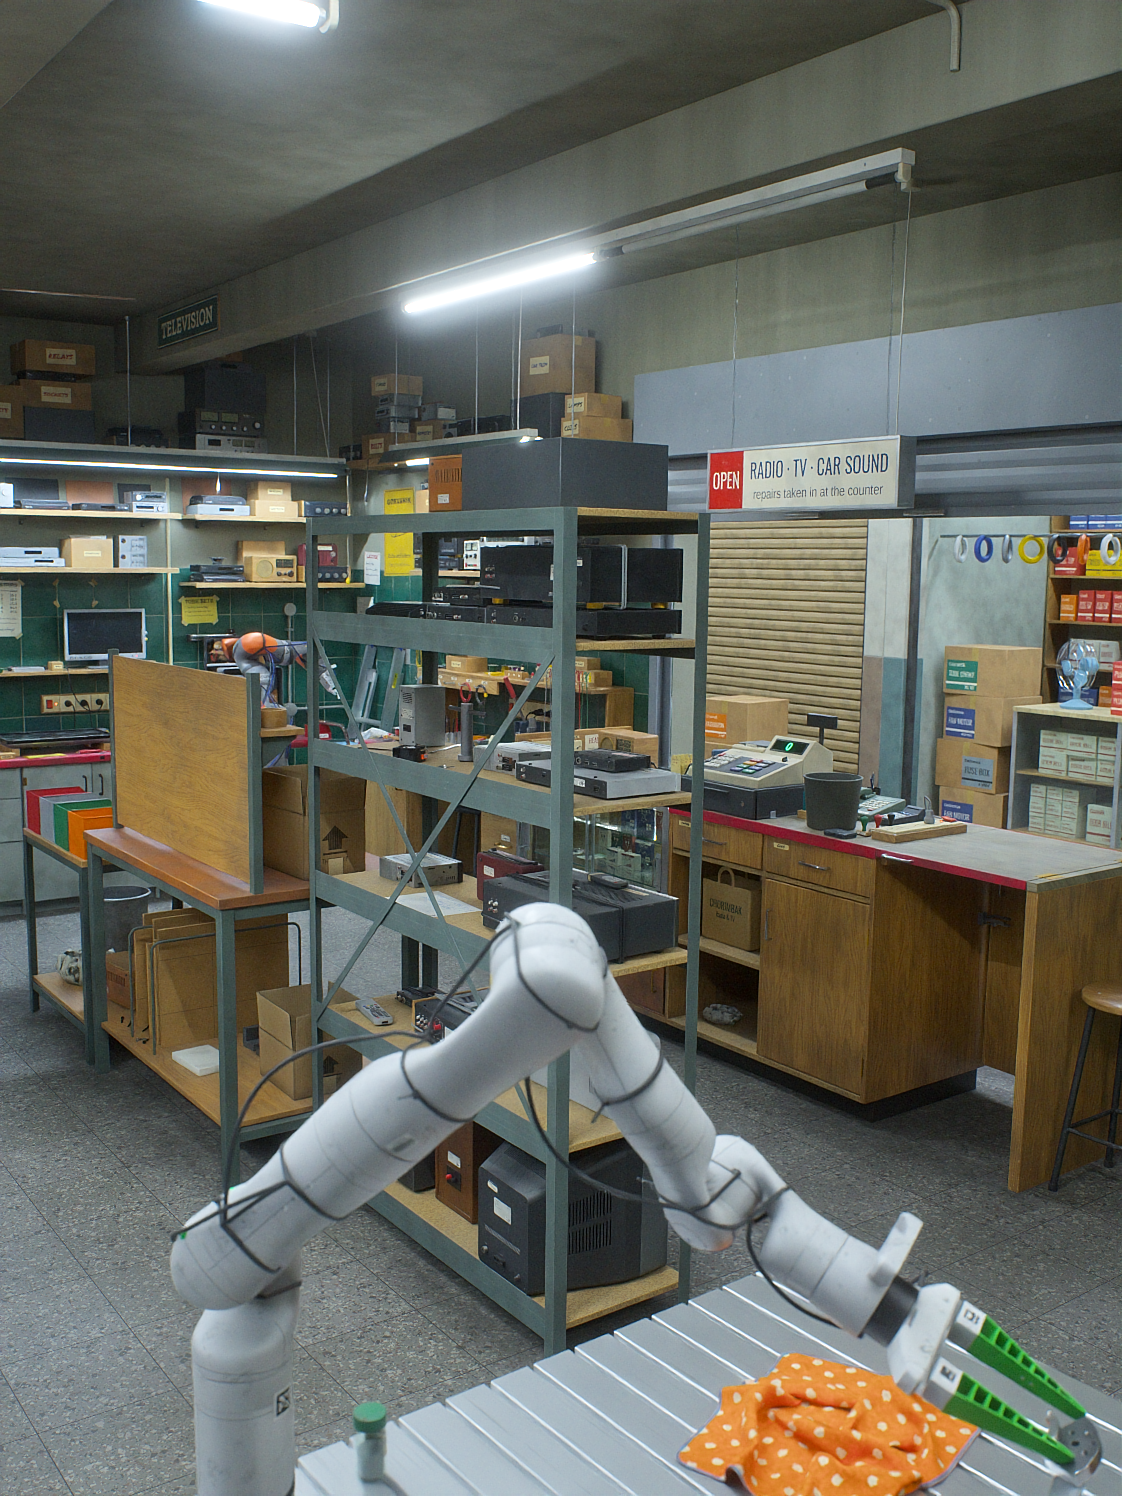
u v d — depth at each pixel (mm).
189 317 6764
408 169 4550
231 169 4561
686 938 5254
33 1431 2869
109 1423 2905
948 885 4664
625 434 6394
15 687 7584
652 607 3176
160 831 4537
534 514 2985
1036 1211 3956
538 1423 1538
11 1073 4905
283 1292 1304
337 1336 3266
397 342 8090
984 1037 4874
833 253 5395
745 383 5547
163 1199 3957
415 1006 3790
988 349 4620
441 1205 3735
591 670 6639
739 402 5582
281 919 4855
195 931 4673
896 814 4851
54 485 7573
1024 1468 1455
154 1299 3412
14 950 6457
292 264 5864
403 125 4086
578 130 4115
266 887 4035
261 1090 4293
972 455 4854
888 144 3367
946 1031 4749
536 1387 1598
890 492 4667
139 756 4650
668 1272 3393
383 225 5237
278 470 7608
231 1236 1236
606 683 6598
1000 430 4629
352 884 3913
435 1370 3134
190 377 7828
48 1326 3275
